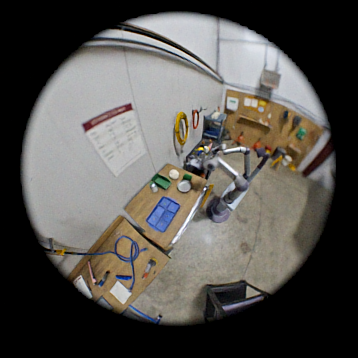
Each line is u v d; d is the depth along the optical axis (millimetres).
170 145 1128
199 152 1553
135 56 293
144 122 665
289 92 1034
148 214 745
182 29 411
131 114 533
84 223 424
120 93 391
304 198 1237
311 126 969
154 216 729
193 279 814
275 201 1517
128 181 757
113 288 274
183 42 602
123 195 750
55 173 226
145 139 754
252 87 1745
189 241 1306
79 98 217
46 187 181
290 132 1724
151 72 459
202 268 940
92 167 434
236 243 1147
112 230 688
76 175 347
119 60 248
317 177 1334
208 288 592
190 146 1705
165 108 784
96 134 389
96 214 523
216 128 2076
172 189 923
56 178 234
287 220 1092
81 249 372
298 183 1653
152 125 752
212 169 595
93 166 439
